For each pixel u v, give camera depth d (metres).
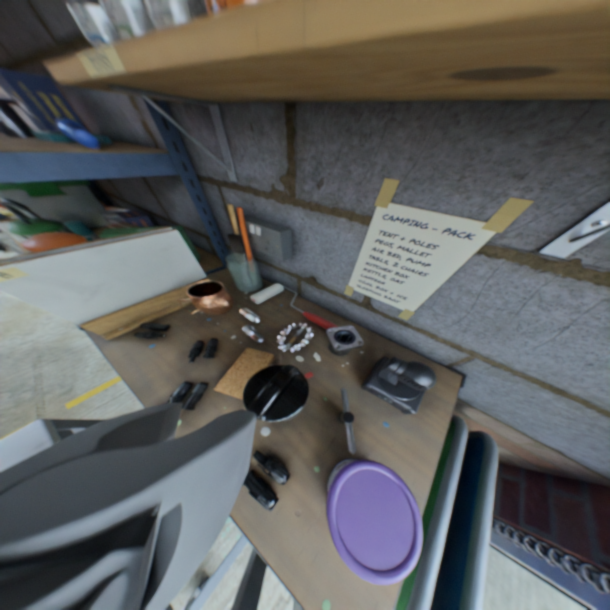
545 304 0.230
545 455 0.440
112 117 0.473
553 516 0.425
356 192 0.264
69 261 0.306
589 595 0.340
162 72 0.151
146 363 0.371
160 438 0.143
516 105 0.148
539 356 0.280
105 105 0.454
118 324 0.413
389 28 0.074
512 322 0.267
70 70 0.207
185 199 0.557
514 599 0.644
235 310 0.498
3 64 0.613
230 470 0.116
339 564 0.209
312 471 0.266
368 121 0.204
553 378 0.292
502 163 0.172
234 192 0.410
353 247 0.333
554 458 0.429
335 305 0.499
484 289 0.258
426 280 0.295
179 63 0.132
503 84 0.115
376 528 0.186
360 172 0.243
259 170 0.331
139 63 0.150
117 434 0.114
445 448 0.390
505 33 0.067
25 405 0.981
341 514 0.191
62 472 0.079
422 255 0.271
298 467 0.268
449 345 0.368
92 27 0.202
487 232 0.211
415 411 0.302
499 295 0.252
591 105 0.131
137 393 0.329
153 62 0.143
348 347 0.356
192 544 0.093
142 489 0.074
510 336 0.284
